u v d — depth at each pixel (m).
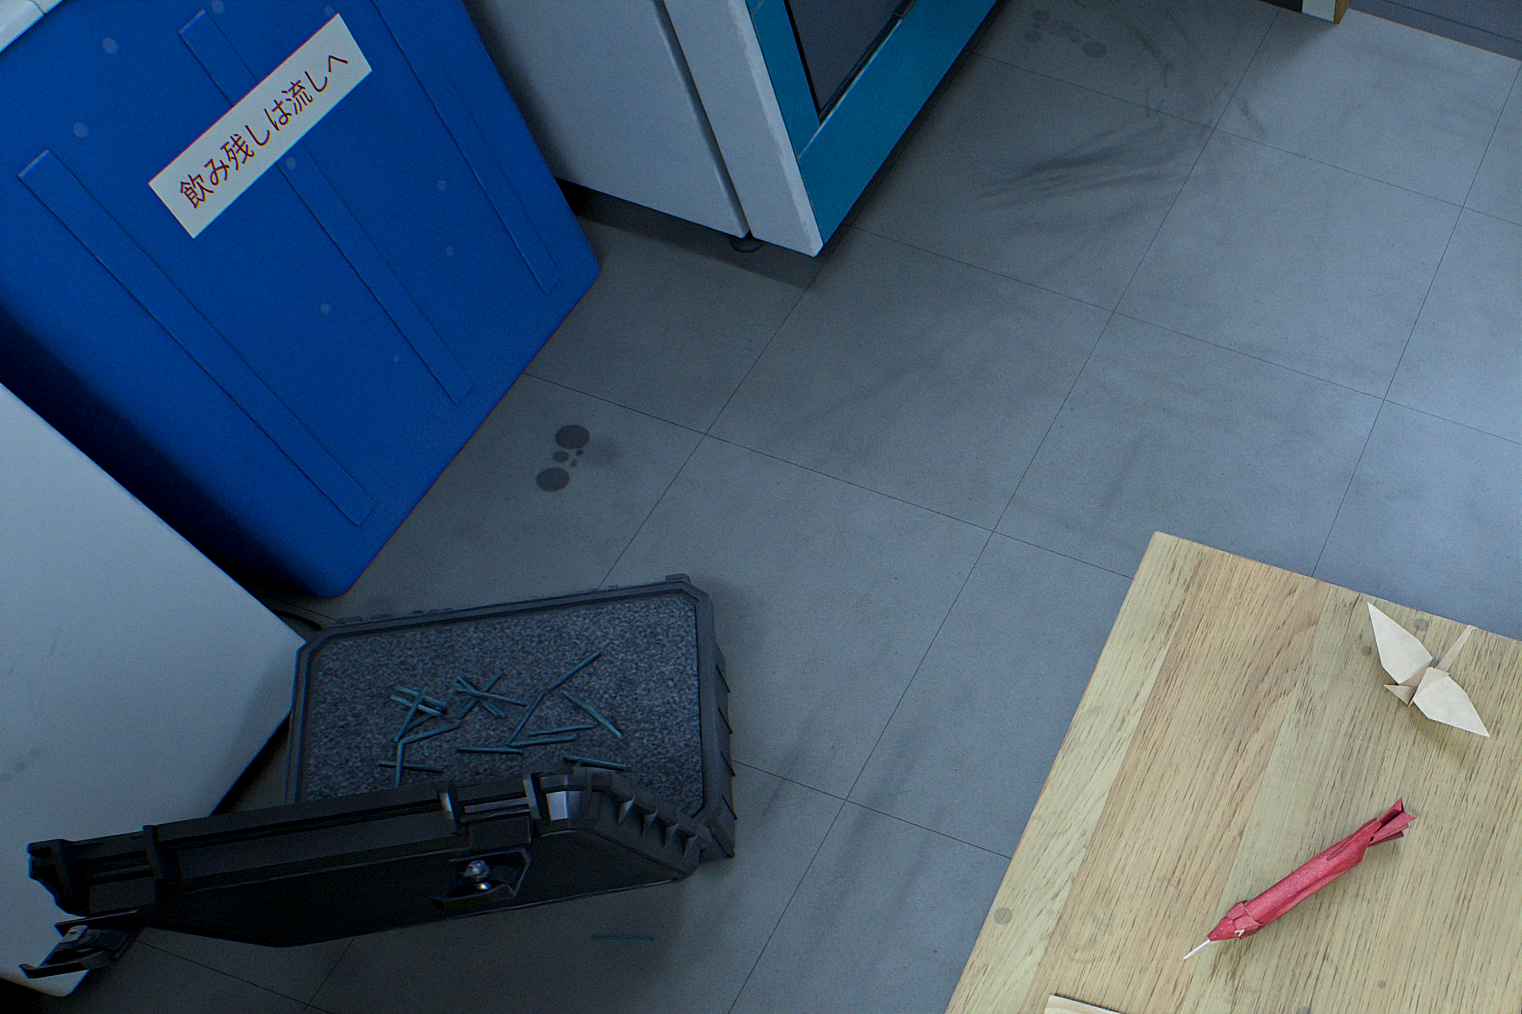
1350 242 2.197
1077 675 1.814
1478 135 2.332
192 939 1.565
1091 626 1.848
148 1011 1.527
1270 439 2.012
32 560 1.291
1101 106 2.280
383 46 1.556
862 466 1.927
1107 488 1.948
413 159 1.645
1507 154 2.318
